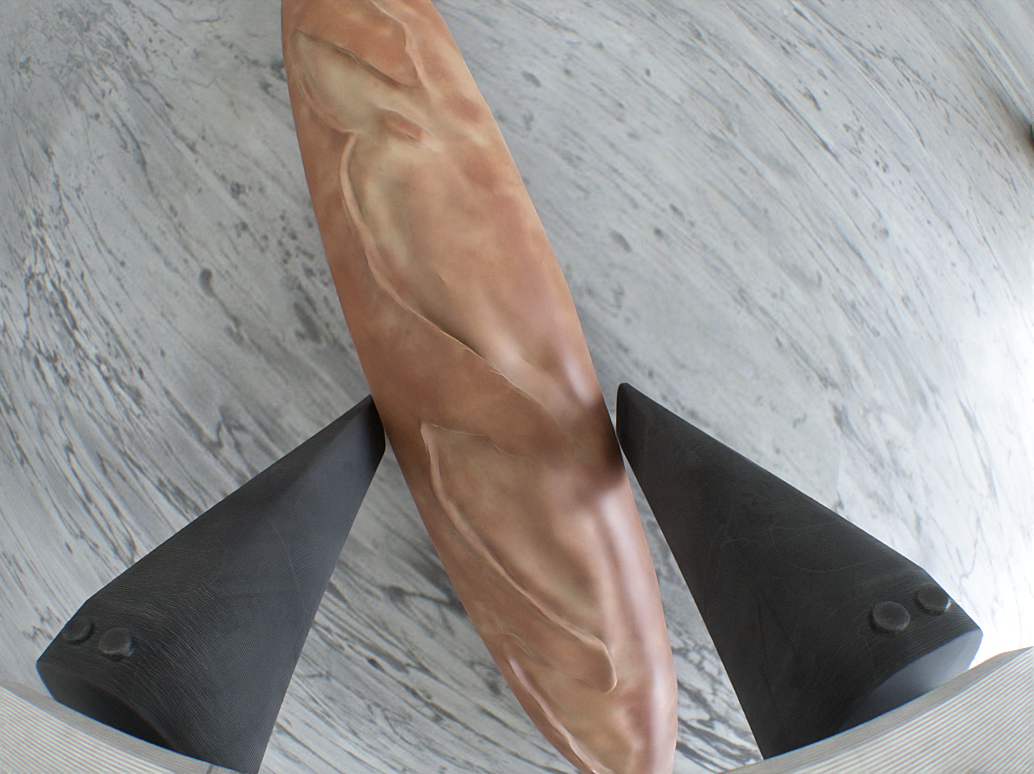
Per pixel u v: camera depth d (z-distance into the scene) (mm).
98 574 138
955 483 149
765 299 142
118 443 136
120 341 135
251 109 134
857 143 142
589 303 140
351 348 139
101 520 137
